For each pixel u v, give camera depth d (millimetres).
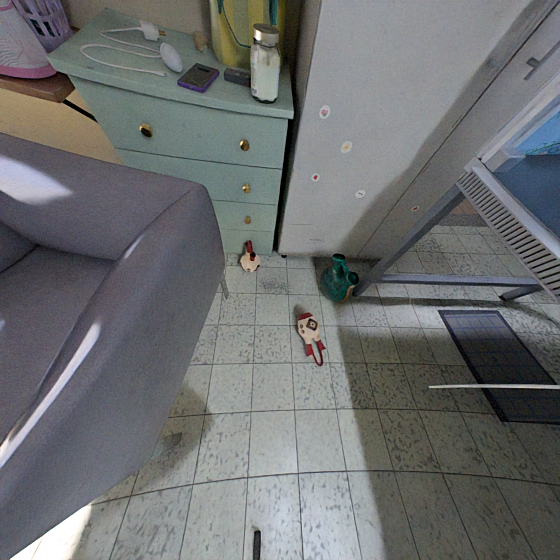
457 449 966
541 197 526
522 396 1109
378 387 1044
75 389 320
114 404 385
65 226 588
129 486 796
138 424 480
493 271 1535
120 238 604
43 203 568
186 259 533
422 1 523
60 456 315
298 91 749
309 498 825
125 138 742
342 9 517
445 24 551
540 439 1035
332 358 1087
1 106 1064
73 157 569
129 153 782
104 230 590
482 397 1088
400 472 899
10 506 280
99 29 728
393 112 675
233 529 771
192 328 672
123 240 608
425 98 655
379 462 902
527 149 614
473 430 1010
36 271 652
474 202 570
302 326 1048
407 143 754
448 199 684
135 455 510
